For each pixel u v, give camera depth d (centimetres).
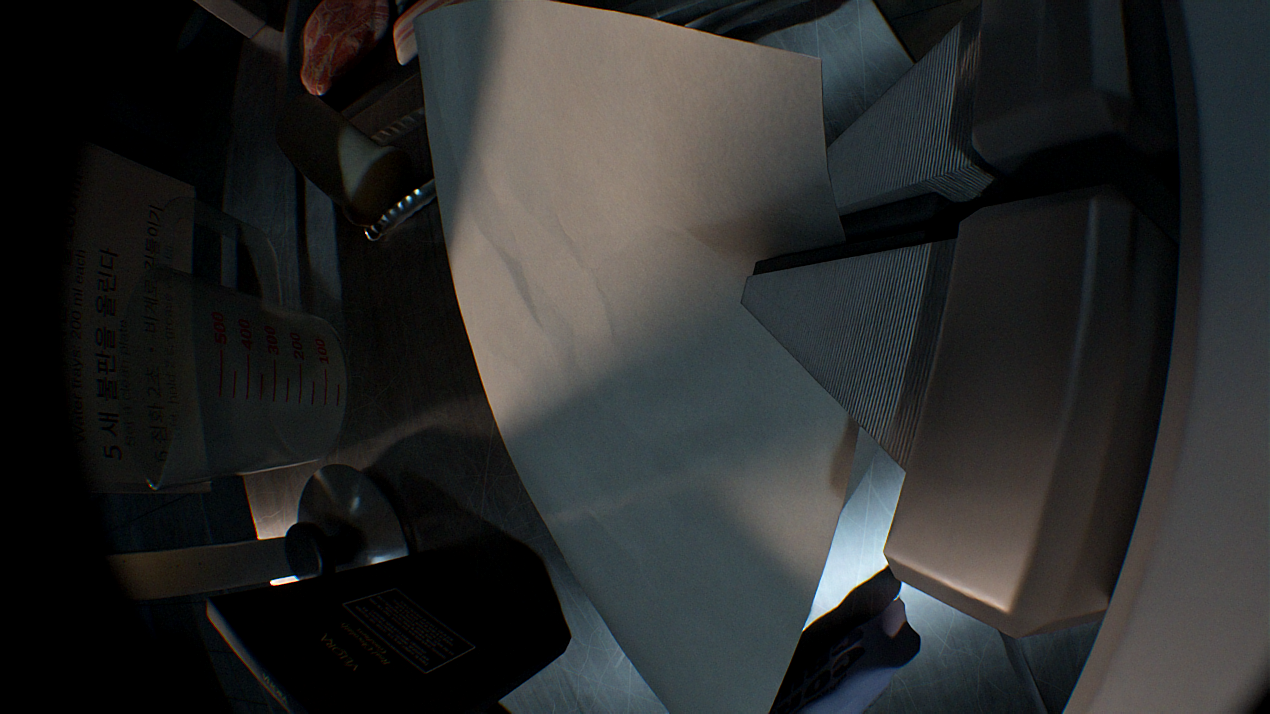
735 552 10.2
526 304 11.2
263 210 31.0
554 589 23.0
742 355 8.6
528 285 10.9
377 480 25.6
